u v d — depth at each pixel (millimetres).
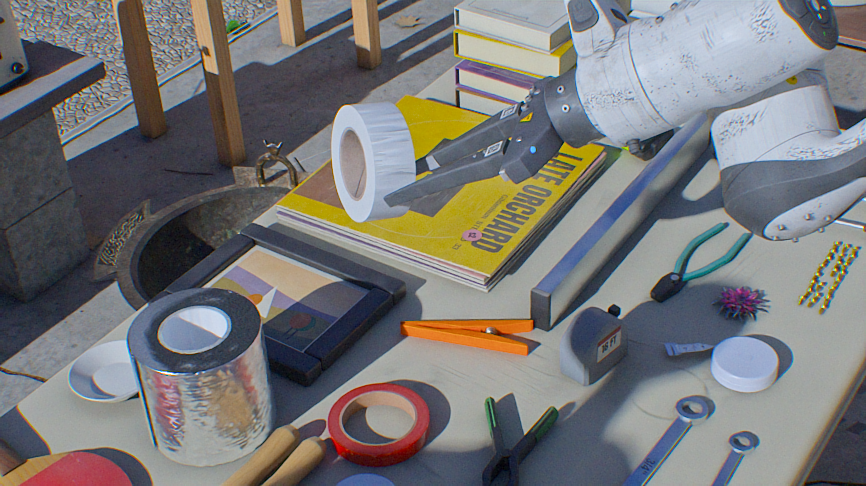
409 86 3398
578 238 1581
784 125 960
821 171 938
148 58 3128
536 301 1423
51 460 1293
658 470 1265
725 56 912
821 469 2240
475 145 1090
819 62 979
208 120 3301
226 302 1303
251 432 1296
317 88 3411
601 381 1372
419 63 3499
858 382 1401
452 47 3565
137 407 1371
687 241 1567
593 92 964
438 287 1515
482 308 1480
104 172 3121
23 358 2573
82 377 1392
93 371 1406
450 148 1099
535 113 1030
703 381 1365
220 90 2978
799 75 977
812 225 975
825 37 908
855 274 1501
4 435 1345
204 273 1521
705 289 1490
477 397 1360
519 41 1715
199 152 3177
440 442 1309
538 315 1433
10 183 2574
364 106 1114
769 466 1263
